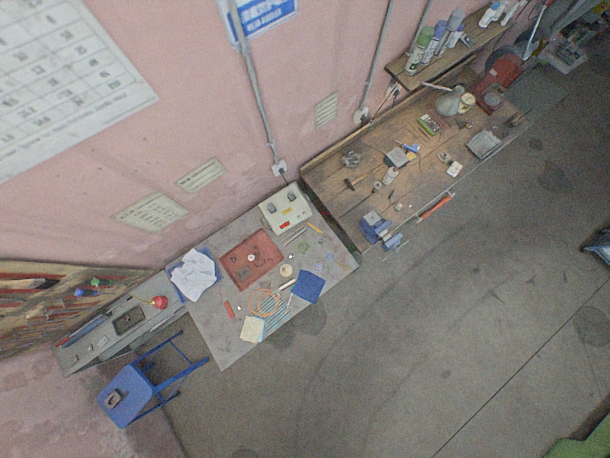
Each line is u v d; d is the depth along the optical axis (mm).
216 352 1397
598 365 2084
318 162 1631
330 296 2241
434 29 1091
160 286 1574
